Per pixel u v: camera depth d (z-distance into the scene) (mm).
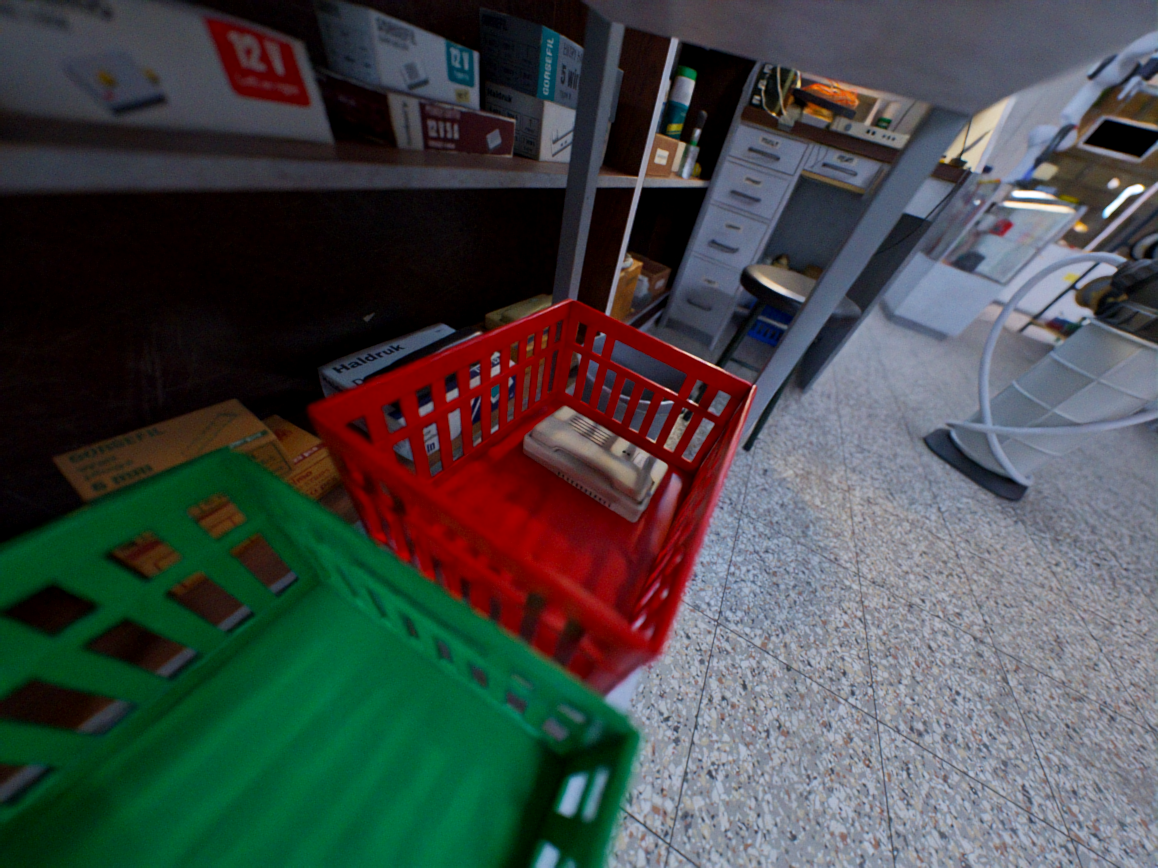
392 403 492
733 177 1179
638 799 451
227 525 367
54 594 333
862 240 346
